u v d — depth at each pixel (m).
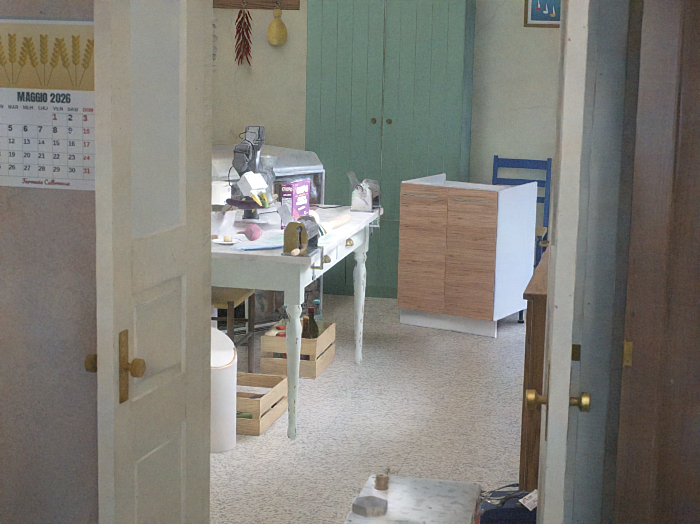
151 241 3.244
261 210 7.085
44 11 3.519
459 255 7.950
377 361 7.389
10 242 3.645
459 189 7.892
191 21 3.352
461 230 7.922
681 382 2.629
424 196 7.971
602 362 3.355
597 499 3.414
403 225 8.109
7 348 3.698
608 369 3.355
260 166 7.788
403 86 8.647
